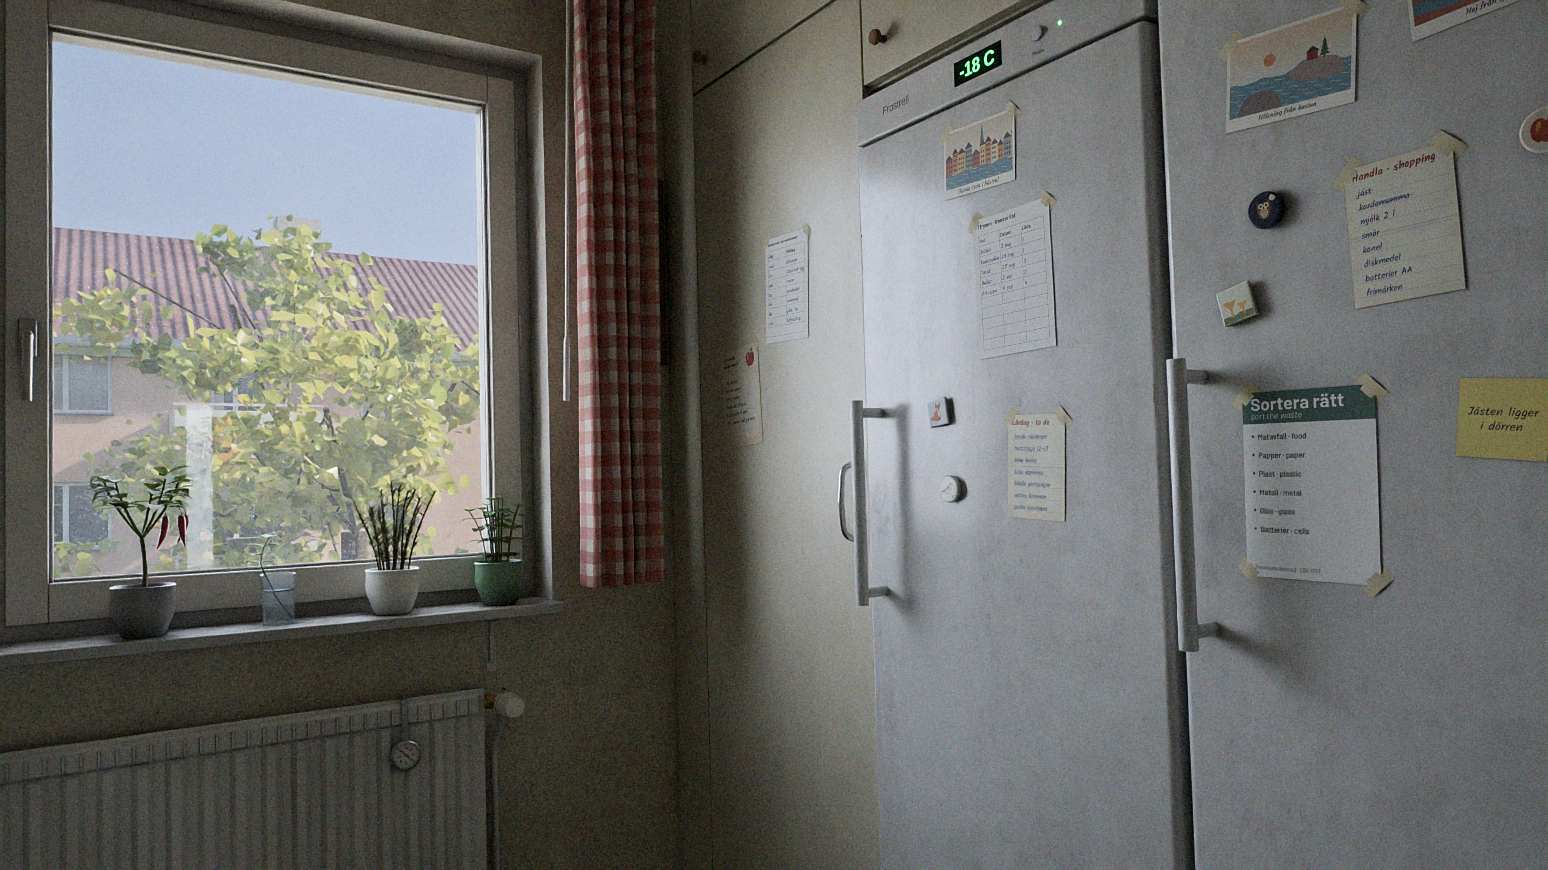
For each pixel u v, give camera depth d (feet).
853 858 6.082
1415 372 3.406
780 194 6.713
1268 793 3.837
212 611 6.549
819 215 6.353
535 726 7.327
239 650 6.330
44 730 5.780
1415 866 3.410
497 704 6.775
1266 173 3.838
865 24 5.969
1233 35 3.946
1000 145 4.959
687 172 7.767
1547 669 3.099
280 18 6.890
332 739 6.339
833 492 6.239
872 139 5.811
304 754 6.246
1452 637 3.315
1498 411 3.201
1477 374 3.254
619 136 7.169
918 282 5.462
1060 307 4.659
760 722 6.930
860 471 5.598
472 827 6.799
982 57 5.078
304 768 6.243
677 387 7.908
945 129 5.279
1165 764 4.207
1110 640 4.433
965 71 5.178
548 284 7.539
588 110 7.070
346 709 6.411
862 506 5.592
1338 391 3.613
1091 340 4.514
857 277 6.037
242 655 6.337
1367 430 3.531
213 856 5.959
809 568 6.450
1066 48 4.646
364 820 6.420
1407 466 3.428
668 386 8.039
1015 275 4.880
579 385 7.169
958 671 5.216
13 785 5.490
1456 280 3.299
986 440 5.048
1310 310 3.700
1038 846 4.775
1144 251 4.285
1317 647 3.682
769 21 6.818
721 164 7.345
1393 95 3.462
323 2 6.778
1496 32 3.207
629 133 7.231
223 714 6.266
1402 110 3.438
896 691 5.620
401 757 6.521
